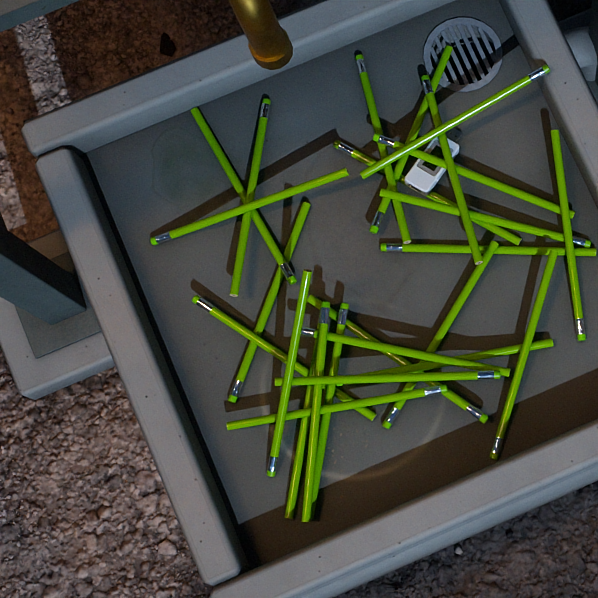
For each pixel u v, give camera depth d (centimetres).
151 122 131.5
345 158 131.9
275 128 132.4
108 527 145.6
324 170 131.7
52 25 155.6
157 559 145.0
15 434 147.4
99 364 146.1
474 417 127.4
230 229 130.7
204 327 129.0
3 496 146.2
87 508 145.9
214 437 127.1
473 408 125.8
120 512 145.8
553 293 129.5
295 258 130.1
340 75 133.4
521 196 129.6
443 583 144.4
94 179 131.6
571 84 128.4
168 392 123.9
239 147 132.1
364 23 130.7
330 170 131.7
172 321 129.1
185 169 131.7
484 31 134.1
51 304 139.9
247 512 125.9
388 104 132.8
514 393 126.4
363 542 121.0
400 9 131.1
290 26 129.5
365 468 126.6
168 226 130.7
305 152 132.0
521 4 129.9
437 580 144.5
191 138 132.3
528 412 127.5
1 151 153.0
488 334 128.8
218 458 126.8
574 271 128.5
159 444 122.5
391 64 133.6
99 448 147.1
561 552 145.0
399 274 129.8
